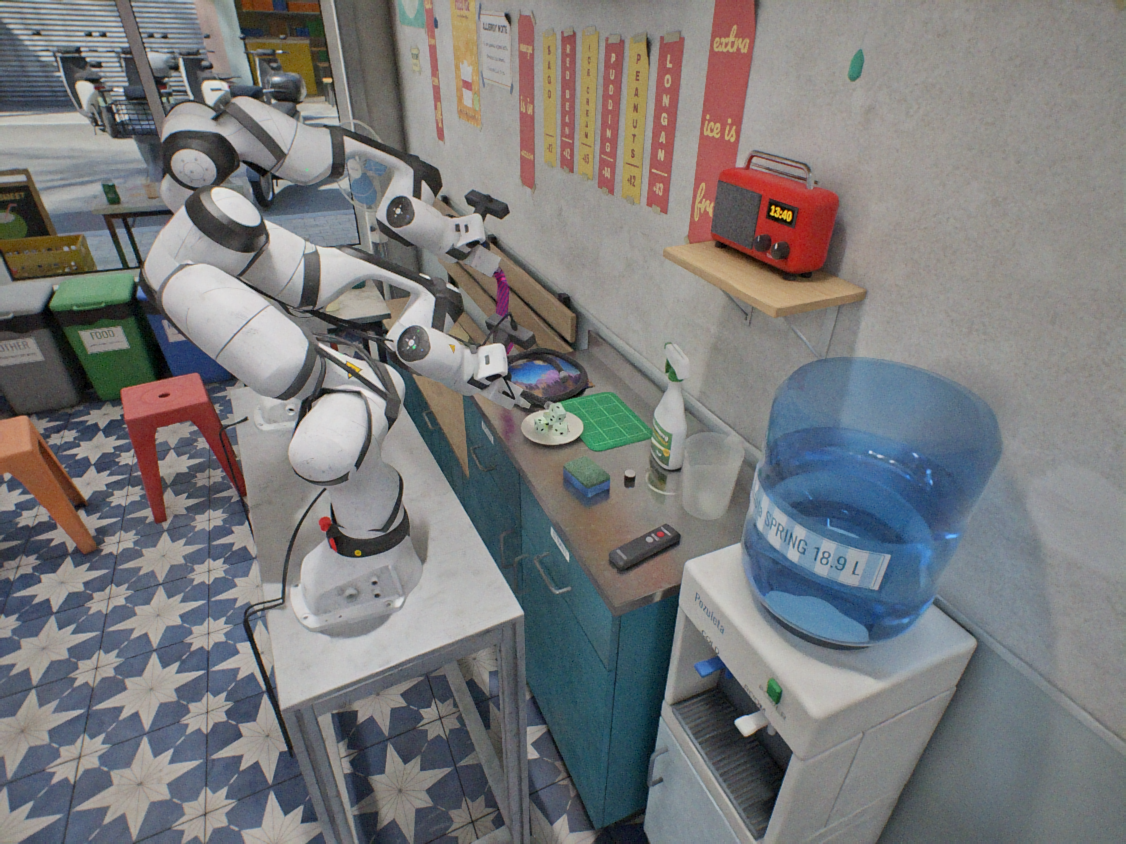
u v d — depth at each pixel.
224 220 0.895
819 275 1.069
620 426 1.590
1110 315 0.737
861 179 0.987
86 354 3.176
